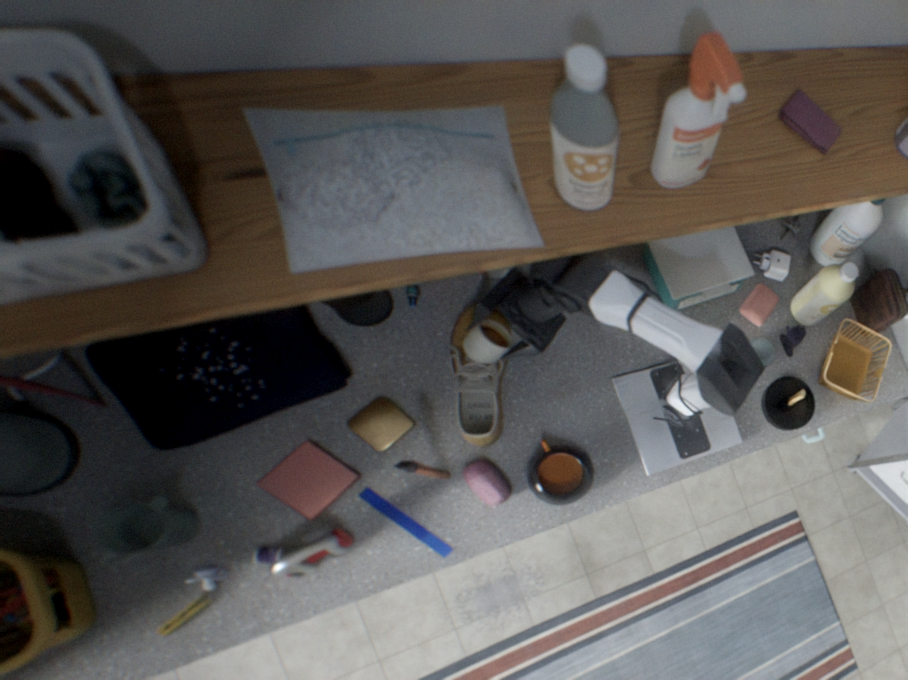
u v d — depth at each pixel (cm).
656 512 202.6
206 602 87.2
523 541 184.6
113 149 57.9
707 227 84.3
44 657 80.4
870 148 97.3
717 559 209.0
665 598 199.9
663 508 203.7
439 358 104.4
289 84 65.0
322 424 96.3
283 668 157.2
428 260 68.5
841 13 89.7
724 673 205.1
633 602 195.5
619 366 117.3
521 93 75.2
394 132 65.3
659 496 203.7
